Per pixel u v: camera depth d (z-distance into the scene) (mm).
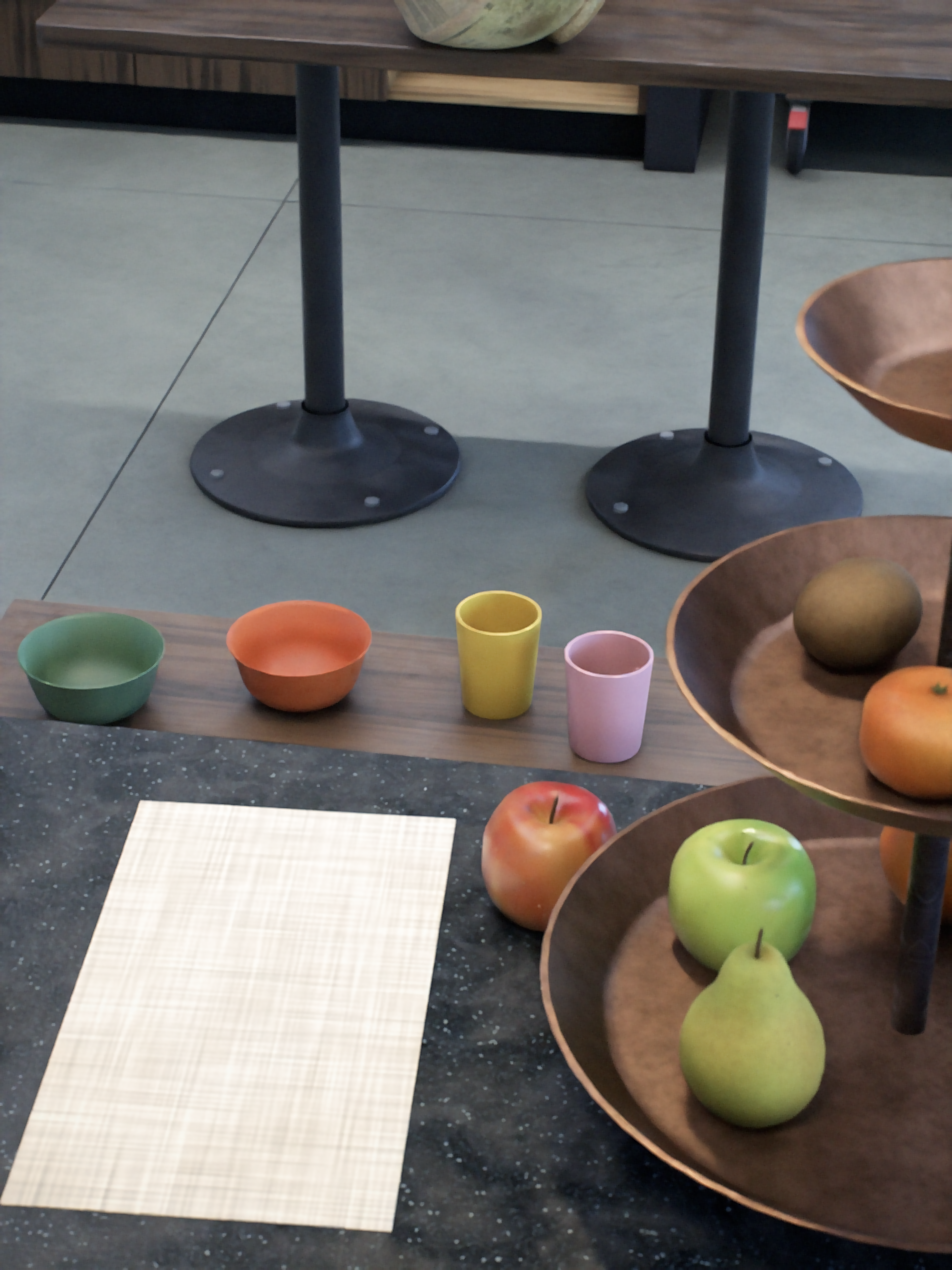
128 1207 1123
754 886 1170
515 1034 1229
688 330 4134
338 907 1314
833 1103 1123
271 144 4878
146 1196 1129
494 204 4615
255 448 3687
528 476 3678
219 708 2122
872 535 1163
